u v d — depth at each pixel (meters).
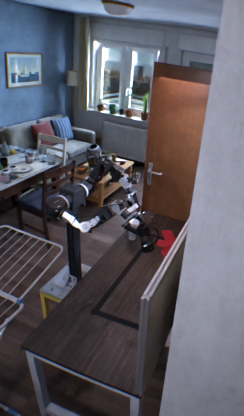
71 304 1.506
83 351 1.277
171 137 2.513
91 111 5.355
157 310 1.041
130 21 4.604
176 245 1.220
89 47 4.727
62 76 4.947
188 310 0.832
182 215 2.757
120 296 1.621
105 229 3.454
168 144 2.542
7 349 1.911
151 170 2.666
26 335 2.041
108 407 1.706
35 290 2.440
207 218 0.708
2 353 1.877
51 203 1.580
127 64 4.974
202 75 2.266
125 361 1.272
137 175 1.834
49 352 1.239
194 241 0.741
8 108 4.015
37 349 1.240
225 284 0.764
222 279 0.761
